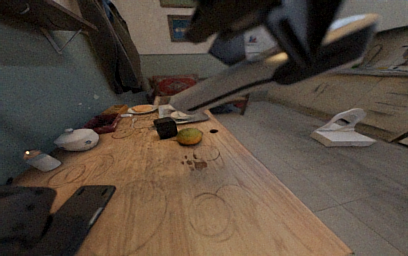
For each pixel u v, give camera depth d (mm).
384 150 1154
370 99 1330
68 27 428
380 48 1452
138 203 213
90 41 703
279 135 1455
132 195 227
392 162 1017
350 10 1497
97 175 273
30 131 326
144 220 189
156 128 366
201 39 120
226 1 69
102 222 189
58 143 310
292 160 1075
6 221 100
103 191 226
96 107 630
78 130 350
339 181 872
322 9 81
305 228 173
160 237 170
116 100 878
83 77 579
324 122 1728
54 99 412
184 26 1627
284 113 2087
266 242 161
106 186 236
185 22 1601
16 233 98
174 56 1853
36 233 108
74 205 204
